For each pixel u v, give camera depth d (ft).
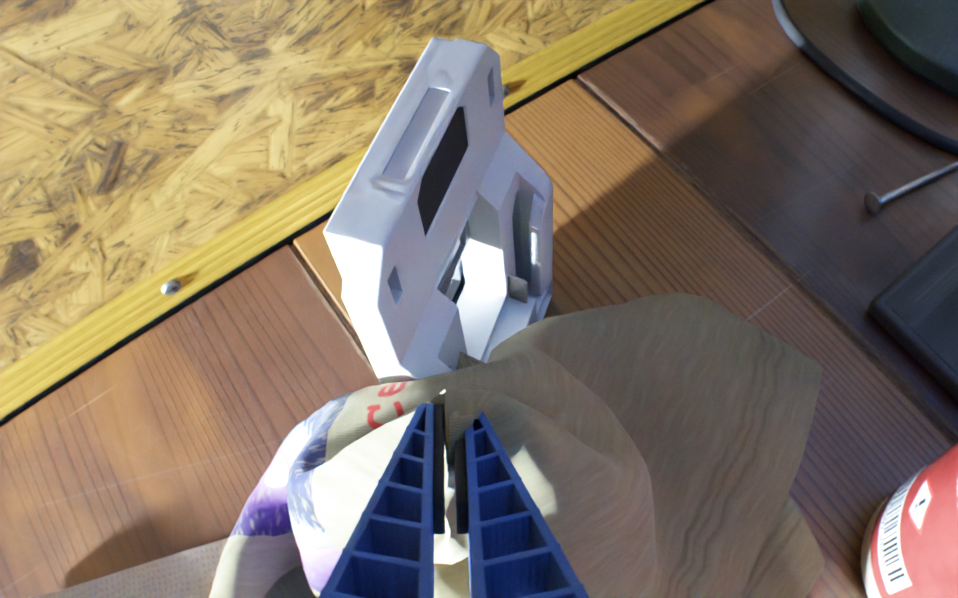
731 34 1.210
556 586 0.367
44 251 0.824
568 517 0.576
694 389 0.832
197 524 0.874
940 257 0.947
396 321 0.600
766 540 0.805
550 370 0.683
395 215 0.546
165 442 0.927
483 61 0.629
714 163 1.082
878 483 0.844
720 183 1.064
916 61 1.126
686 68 1.177
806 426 0.826
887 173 1.057
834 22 1.216
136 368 0.981
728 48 1.195
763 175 1.067
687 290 0.985
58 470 0.916
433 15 0.935
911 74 1.151
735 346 0.863
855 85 1.119
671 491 0.835
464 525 0.434
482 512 0.426
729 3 1.248
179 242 0.950
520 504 0.419
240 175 0.935
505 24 1.023
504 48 1.058
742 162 1.080
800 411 0.833
